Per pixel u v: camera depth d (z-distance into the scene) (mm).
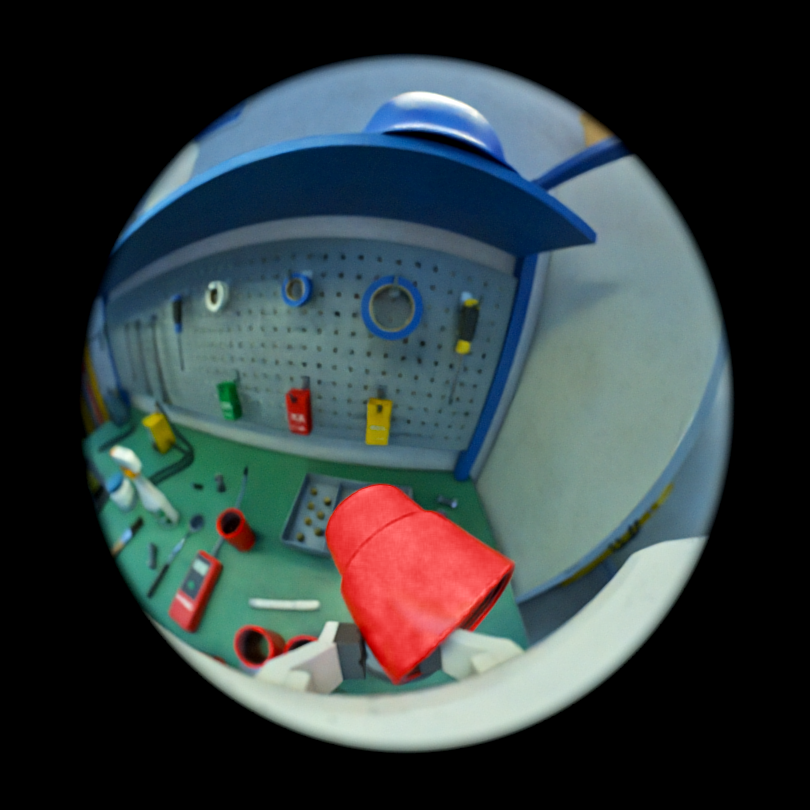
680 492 353
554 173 157
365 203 228
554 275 336
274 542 313
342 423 480
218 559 218
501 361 419
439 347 447
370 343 395
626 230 119
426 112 72
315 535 359
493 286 351
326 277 324
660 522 441
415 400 464
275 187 142
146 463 265
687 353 72
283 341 373
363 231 316
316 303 346
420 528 67
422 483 569
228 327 335
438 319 381
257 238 281
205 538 237
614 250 161
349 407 460
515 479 456
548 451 358
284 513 384
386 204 230
